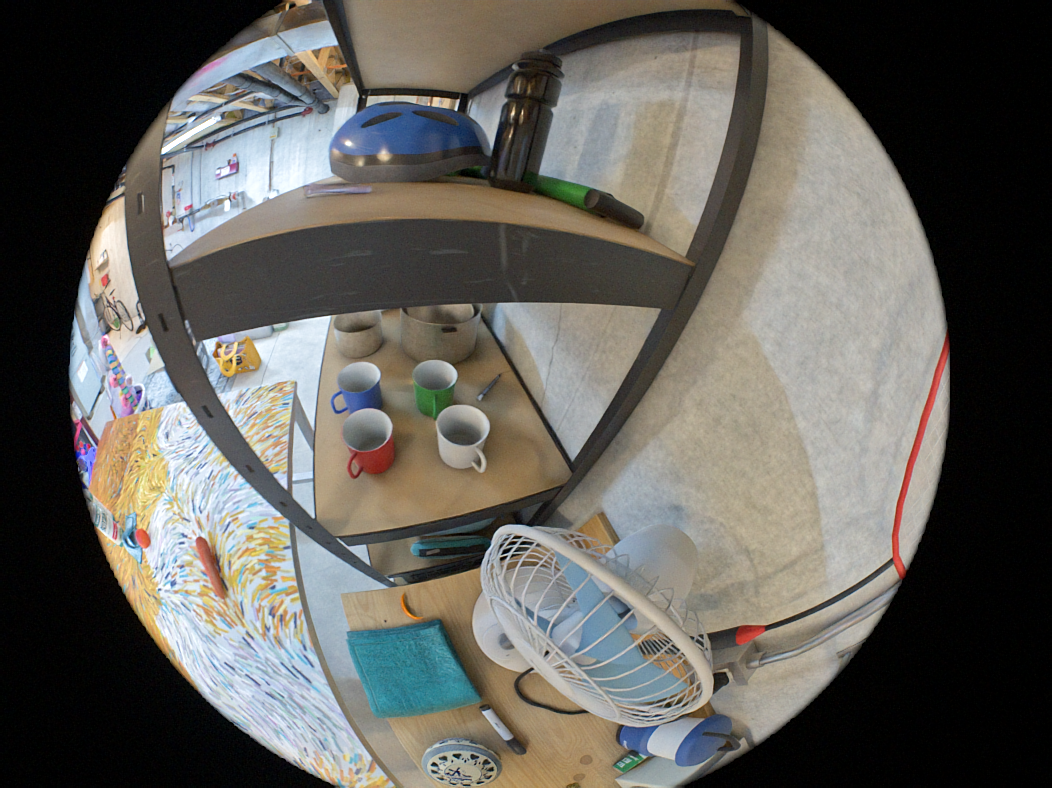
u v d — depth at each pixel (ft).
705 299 0.811
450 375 1.763
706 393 0.863
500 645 0.918
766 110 0.279
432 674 0.804
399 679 0.732
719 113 0.452
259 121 4.029
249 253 0.270
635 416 1.214
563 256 0.523
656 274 0.652
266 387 2.136
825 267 0.364
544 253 0.504
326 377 1.765
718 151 0.550
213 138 2.944
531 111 0.779
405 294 0.456
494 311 2.573
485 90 2.049
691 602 0.837
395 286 0.438
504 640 0.961
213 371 4.524
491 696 0.776
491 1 0.397
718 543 0.777
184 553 0.699
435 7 0.418
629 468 1.269
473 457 1.452
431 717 0.600
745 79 0.240
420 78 1.715
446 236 0.413
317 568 2.769
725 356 0.773
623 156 0.948
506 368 2.229
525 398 2.025
